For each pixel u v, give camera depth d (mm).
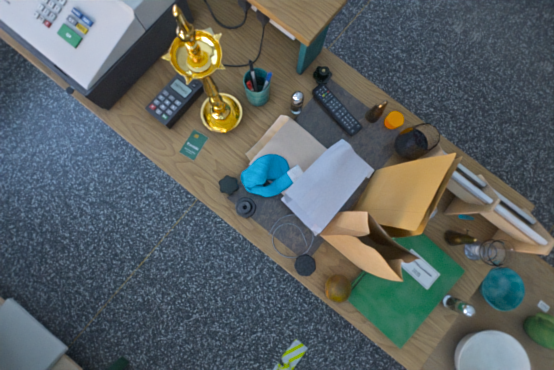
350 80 924
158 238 1757
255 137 893
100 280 1719
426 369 1022
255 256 1759
